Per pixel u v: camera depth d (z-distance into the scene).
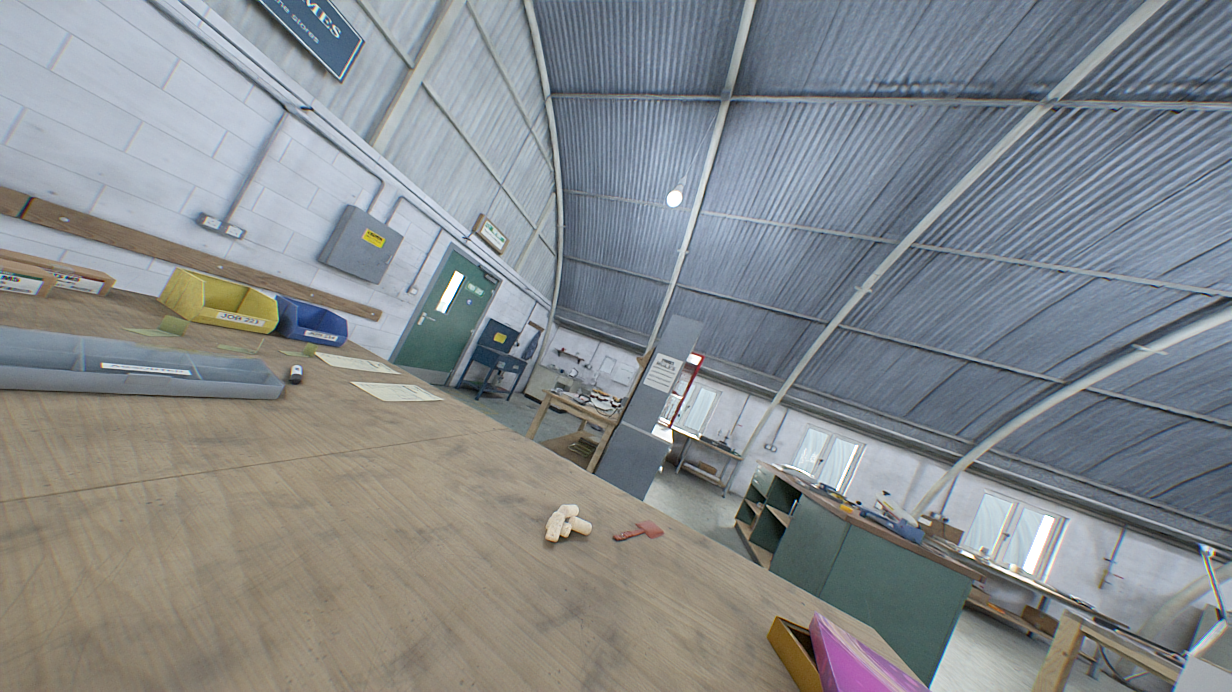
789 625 0.410
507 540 0.399
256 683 0.180
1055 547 3.589
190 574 0.220
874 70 2.236
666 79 2.872
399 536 0.333
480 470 0.564
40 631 0.167
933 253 2.899
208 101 1.551
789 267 3.604
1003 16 1.830
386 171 2.282
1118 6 1.650
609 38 2.805
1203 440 2.750
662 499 3.023
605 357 5.841
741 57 2.510
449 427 0.716
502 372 5.137
